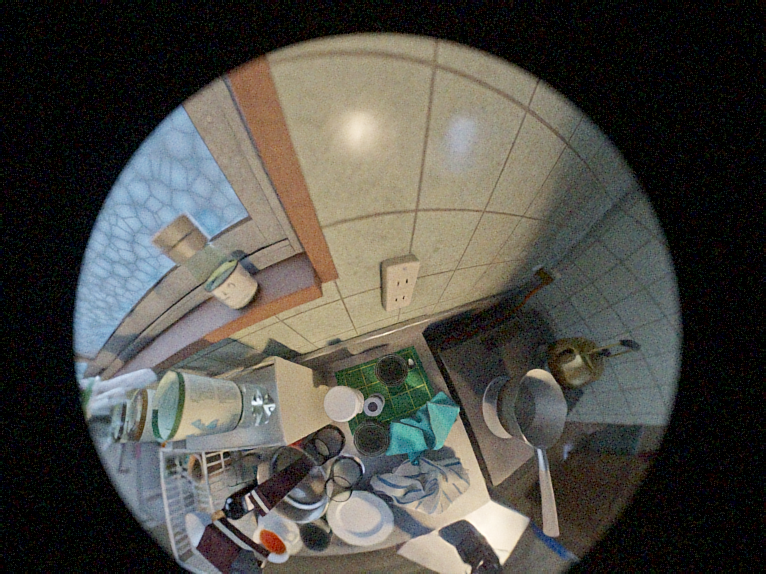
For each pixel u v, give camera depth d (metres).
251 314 0.117
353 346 0.312
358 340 0.305
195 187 0.050
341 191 0.075
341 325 0.249
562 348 0.251
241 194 0.073
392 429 0.277
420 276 0.197
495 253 0.188
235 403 0.109
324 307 0.190
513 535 0.184
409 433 0.275
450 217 0.116
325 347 0.303
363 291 0.189
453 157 0.063
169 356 0.098
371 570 0.408
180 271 0.091
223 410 0.093
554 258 0.263
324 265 0.129
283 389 0.170
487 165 0.067
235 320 0.113
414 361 0.354
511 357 0.347
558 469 0.535
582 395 0.273
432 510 0.184
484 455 0.246
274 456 0.252
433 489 0.194
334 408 0.231
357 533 0.177
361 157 0.058
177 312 0.116
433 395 0.321
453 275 0.218
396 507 0.212
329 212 0.087
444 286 0.242
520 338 0.370
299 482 0.217
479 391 0.317
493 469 0.226
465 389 0.323
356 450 0.251
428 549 0.217
